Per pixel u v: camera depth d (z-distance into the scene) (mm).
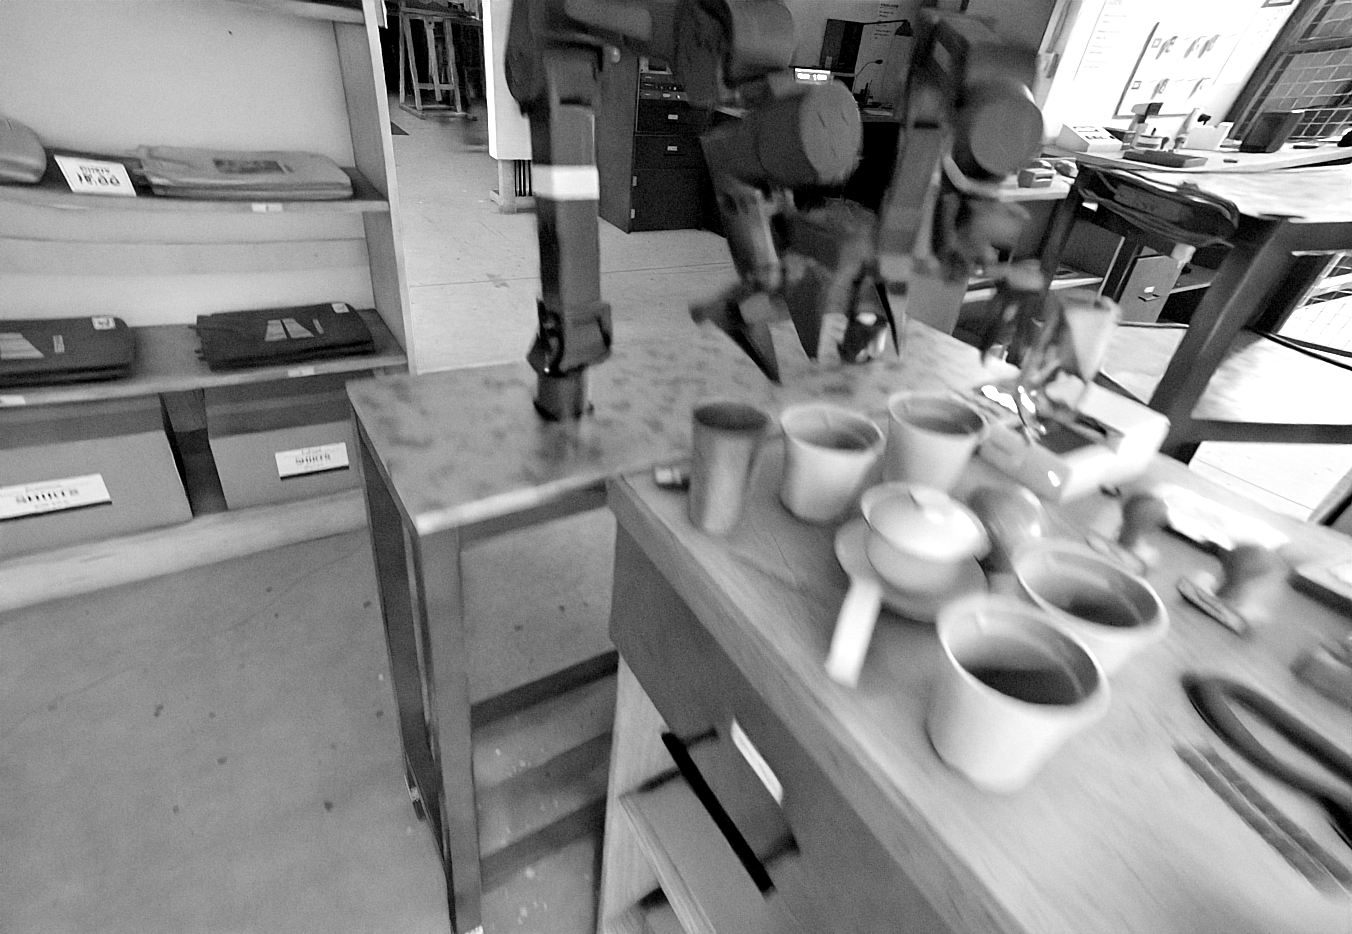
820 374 1070
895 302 704
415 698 1169
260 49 1625
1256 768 502
